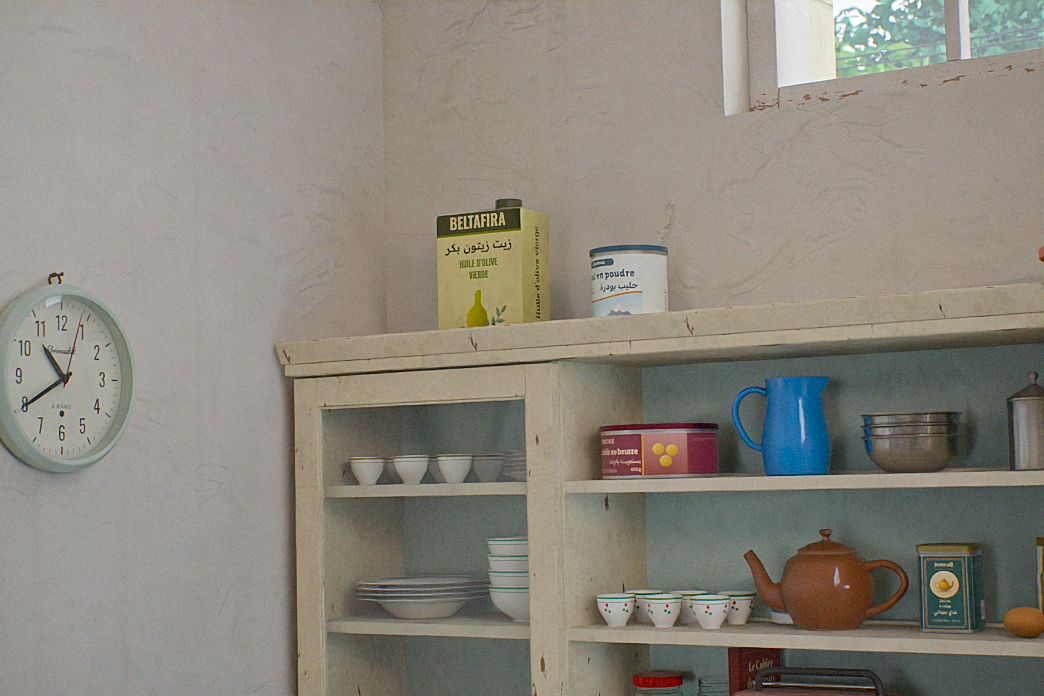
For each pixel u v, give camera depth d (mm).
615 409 2948
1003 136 2748
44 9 2691
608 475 2783
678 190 3050
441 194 3320
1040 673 2642
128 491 2778
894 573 2772
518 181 3228
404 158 3370
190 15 2963
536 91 3217
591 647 2837
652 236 3073
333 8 3292
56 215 2686
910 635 2526
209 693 2905
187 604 2874
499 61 3264
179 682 2848
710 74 3028
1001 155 2748
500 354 2835
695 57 3045
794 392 2700
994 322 2406
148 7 2880
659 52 3083
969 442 2718
